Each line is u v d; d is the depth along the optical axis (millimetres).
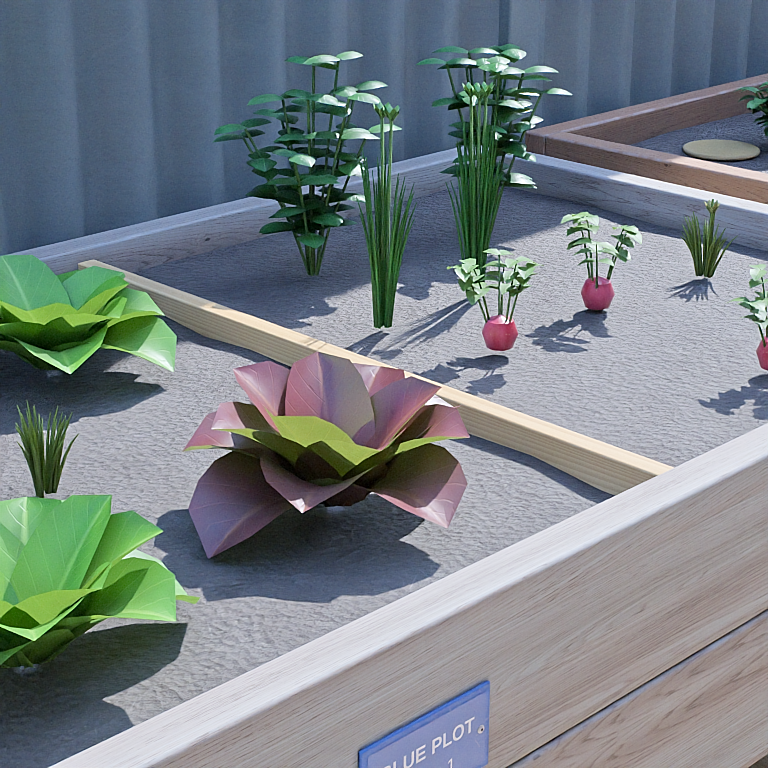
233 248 1800
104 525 990
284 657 933
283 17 1873
